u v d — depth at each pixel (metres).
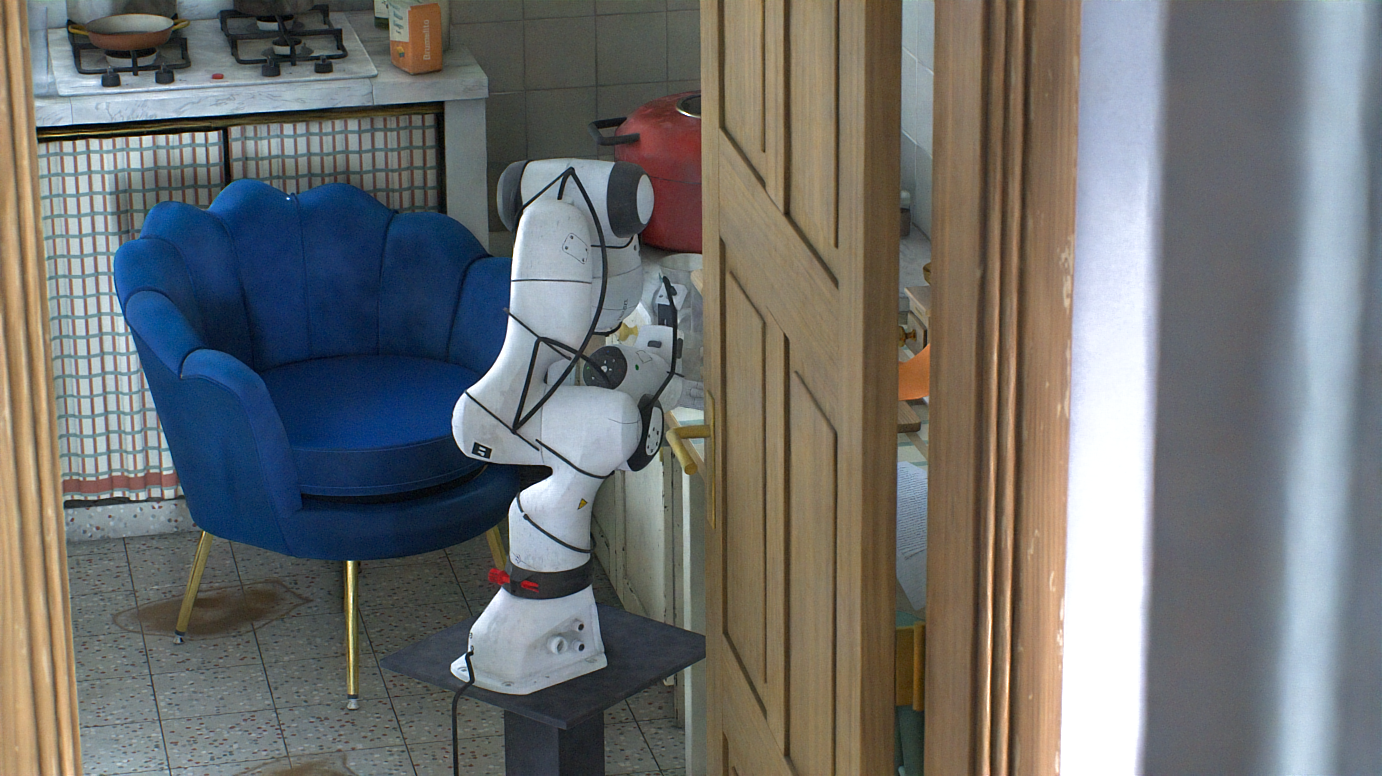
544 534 4.854
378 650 6.492
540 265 4.815
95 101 6.662
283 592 6.752
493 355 6.488
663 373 5.178
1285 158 0.804
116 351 6.870
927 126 6.221
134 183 6.769
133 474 6.947
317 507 6.158
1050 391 3.496
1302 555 0.787
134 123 7.318
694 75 7.545
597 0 7.445
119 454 6.943
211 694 6.317
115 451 6.941
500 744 6.113
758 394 4.308
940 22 3.514
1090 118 3.435
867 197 3.659
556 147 7.530
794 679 4.211
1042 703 3.607
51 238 6.769
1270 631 0.804
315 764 6.043
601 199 4.885
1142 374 3.536
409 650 4.974
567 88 7.495
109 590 6.768
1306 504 0.783
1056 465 3.523
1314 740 0.803
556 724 4.759
